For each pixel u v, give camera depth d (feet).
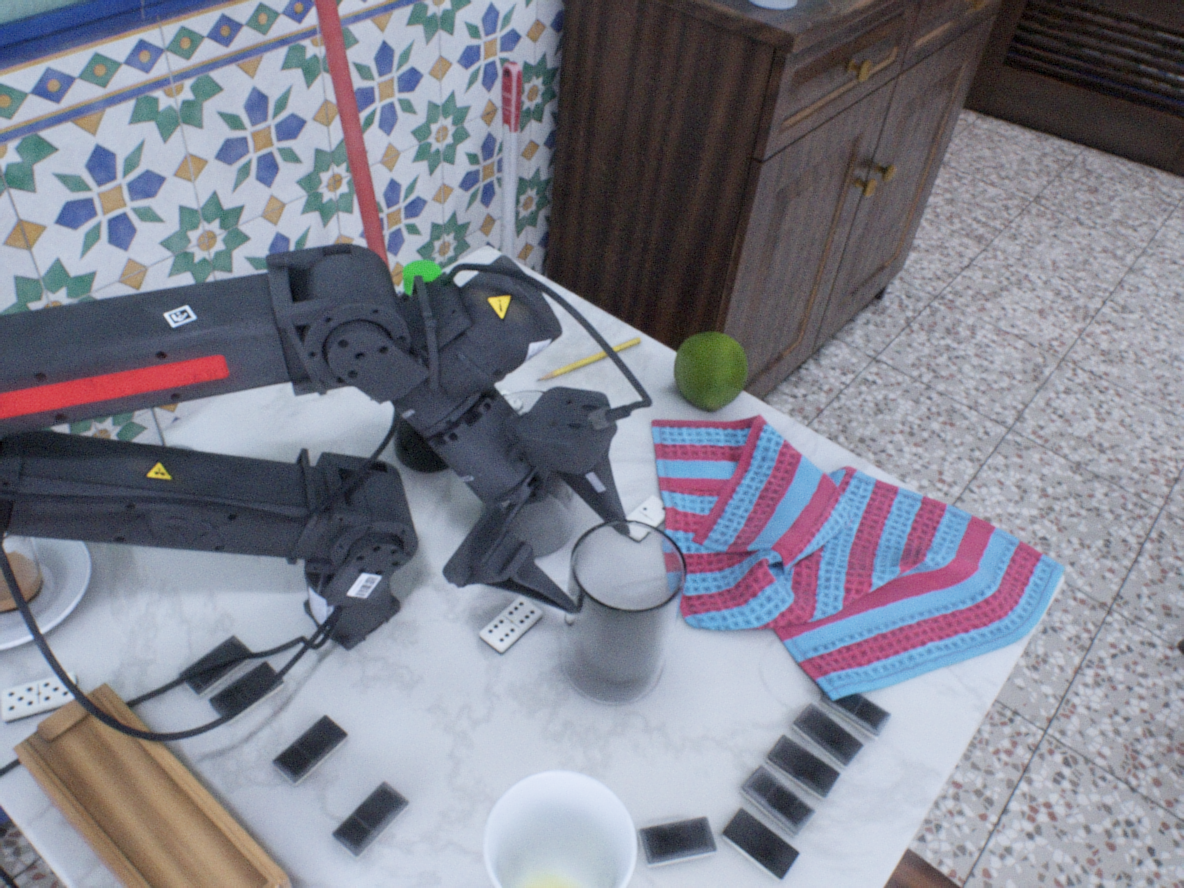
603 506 2.300
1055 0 9.570
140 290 3.798
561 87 5.121
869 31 4.837
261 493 2.076
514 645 2.480
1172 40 9.220
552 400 1.946
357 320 1.778
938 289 8.063
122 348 1.677
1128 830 4.830
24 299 3.432
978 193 9.263
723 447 3.040
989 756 5.064
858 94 5.077
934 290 8.047
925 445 6.706
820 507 2.786
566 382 3.205
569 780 1.770
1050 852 4.719
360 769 2.213
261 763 2.203
